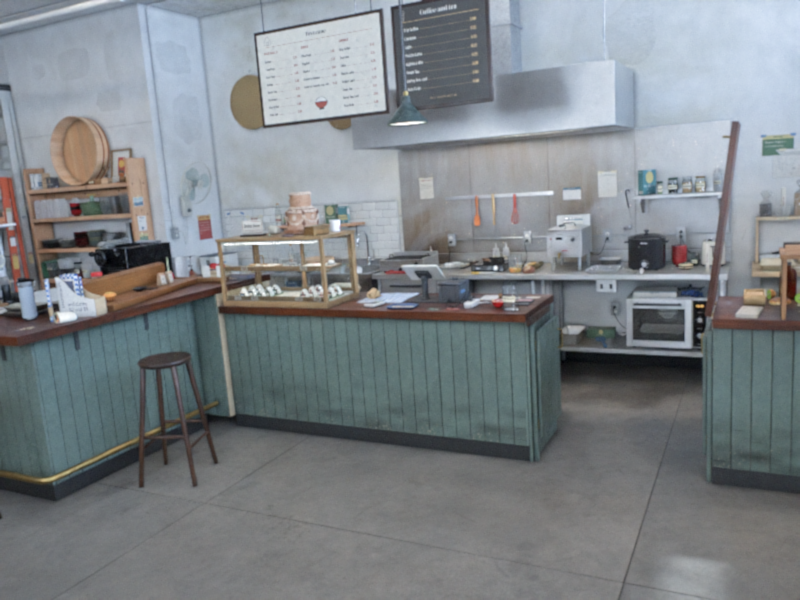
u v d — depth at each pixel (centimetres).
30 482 398.4
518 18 588.7
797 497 357.0
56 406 414.1
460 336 428.8
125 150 712.6
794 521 334.2
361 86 475.0
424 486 400.3
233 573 323.9
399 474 418.9
